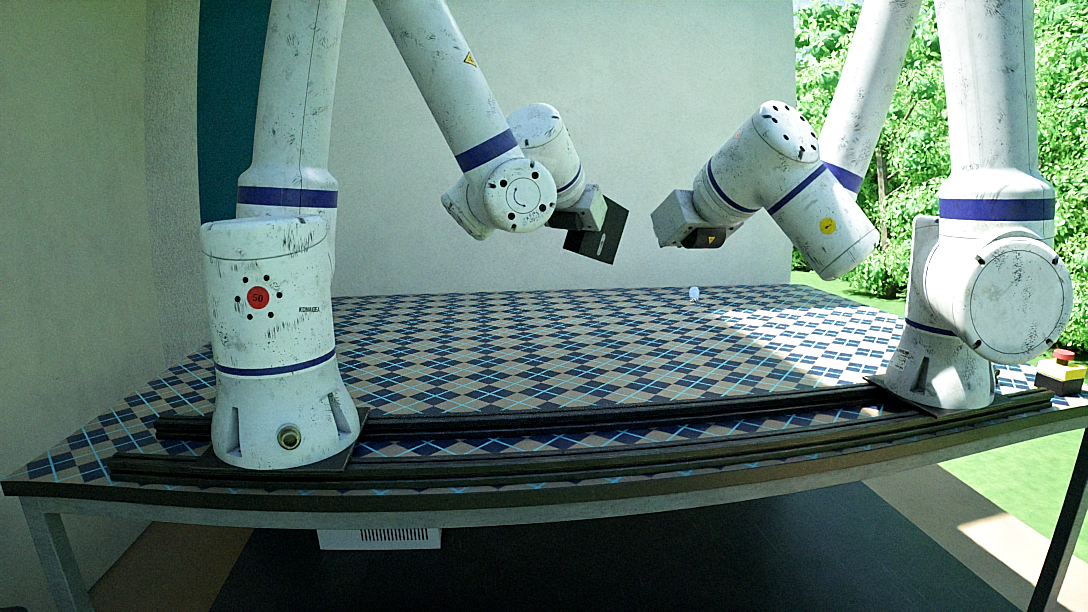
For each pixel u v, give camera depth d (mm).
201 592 1424
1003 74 515
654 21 1877
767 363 1117
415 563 1345
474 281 2016
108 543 1467
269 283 594
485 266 2009
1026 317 536
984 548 1518
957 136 585
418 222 1955
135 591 1370
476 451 757
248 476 631
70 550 640
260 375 608
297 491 634
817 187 656
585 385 1013
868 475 739
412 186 1927
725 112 1968
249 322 594
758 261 2096
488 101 726
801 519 1488
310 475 635
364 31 1797
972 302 562
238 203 768
